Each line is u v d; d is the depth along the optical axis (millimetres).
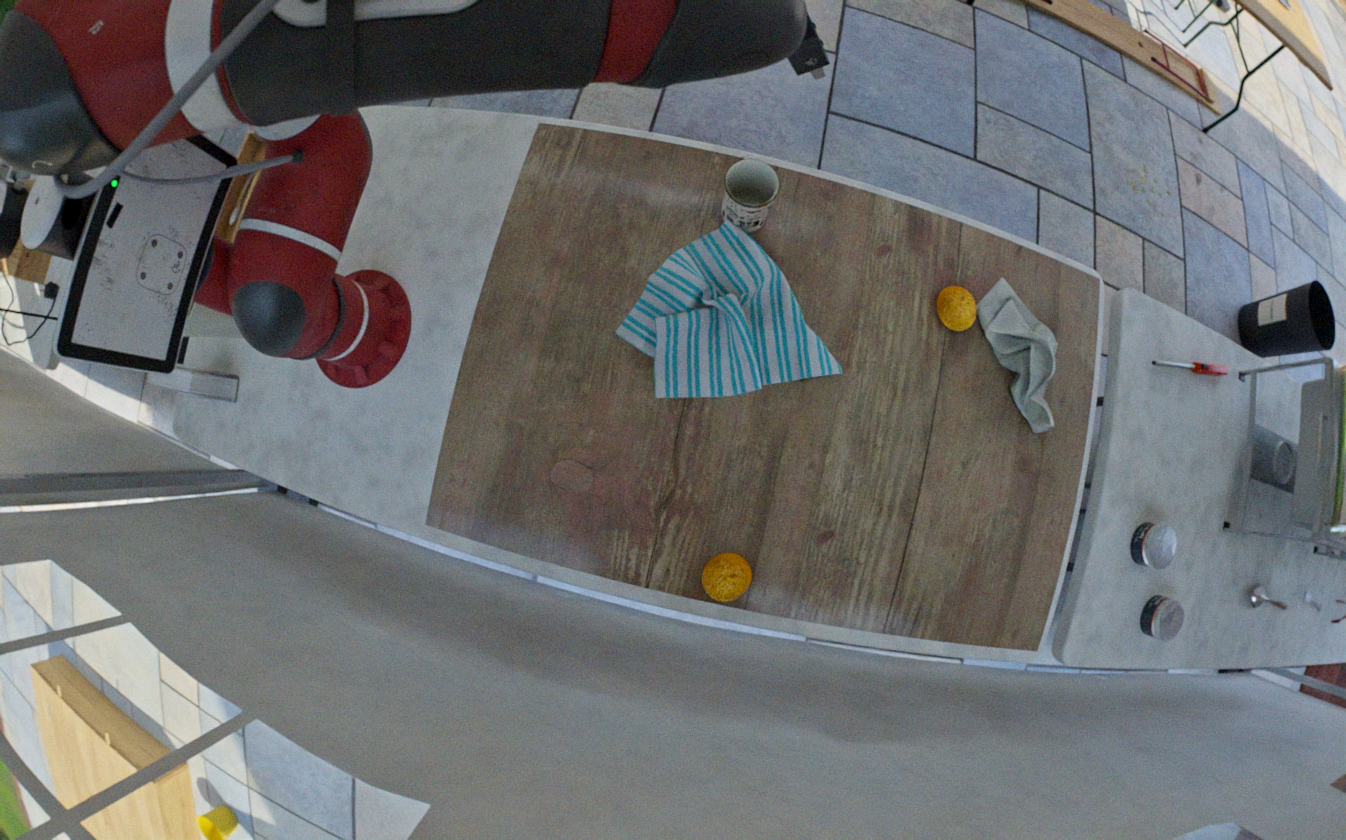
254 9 136
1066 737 873
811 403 821
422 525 813
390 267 841
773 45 257
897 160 1626
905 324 829
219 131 1666
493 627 1056
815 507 811
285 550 1010
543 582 1545
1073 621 795
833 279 834
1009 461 813
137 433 1344
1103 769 713
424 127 858
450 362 829
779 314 821
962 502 810
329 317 643
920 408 820
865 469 814
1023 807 621
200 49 143
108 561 597
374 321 771
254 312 475
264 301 473
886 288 833
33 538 500
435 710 686
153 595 579
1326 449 554
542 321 831
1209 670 1492
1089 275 834
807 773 712
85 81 119
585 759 640
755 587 804
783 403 821
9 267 740
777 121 1635
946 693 1141
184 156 364
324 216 497
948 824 604
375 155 856
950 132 1634
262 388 829
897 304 831
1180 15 1707
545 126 854
